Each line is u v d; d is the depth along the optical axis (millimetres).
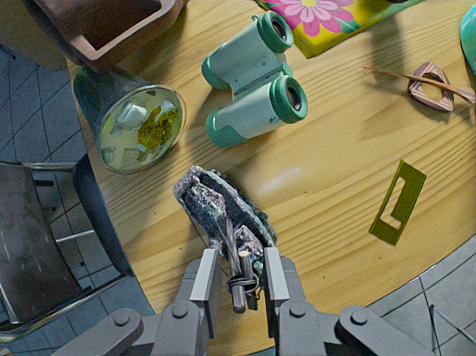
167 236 241
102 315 1070
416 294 824
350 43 220
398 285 198
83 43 155
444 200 194
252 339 219
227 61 191
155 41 259
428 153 200
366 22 215
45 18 178
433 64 197
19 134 1268
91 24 158
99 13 156
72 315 1108
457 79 196
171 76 252
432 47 203
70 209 1136
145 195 248
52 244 405
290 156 225
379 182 209
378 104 213
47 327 1146
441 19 201
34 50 958
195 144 241
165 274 239
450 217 192
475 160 189
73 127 1166
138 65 261
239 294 84
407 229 200
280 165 226
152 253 243
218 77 209
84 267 1102
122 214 251
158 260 241
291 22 229
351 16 218
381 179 208
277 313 68
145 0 174
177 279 236
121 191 253
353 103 217
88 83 187
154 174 247
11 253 312
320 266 214
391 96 210
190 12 255
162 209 243
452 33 197
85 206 600
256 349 218
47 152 1196
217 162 236
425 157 201
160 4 175
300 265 217
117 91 168
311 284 214
